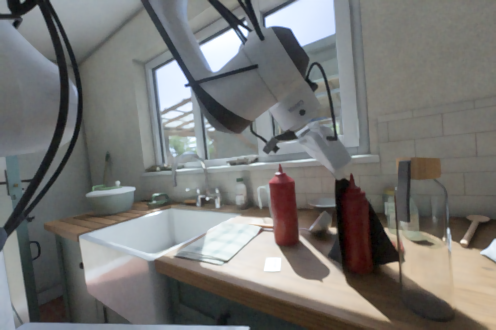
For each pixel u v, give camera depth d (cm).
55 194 196.6
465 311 29.9
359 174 80.0
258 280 42.4
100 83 190.5
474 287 34.5
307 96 35.7
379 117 74.8
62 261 117.5
